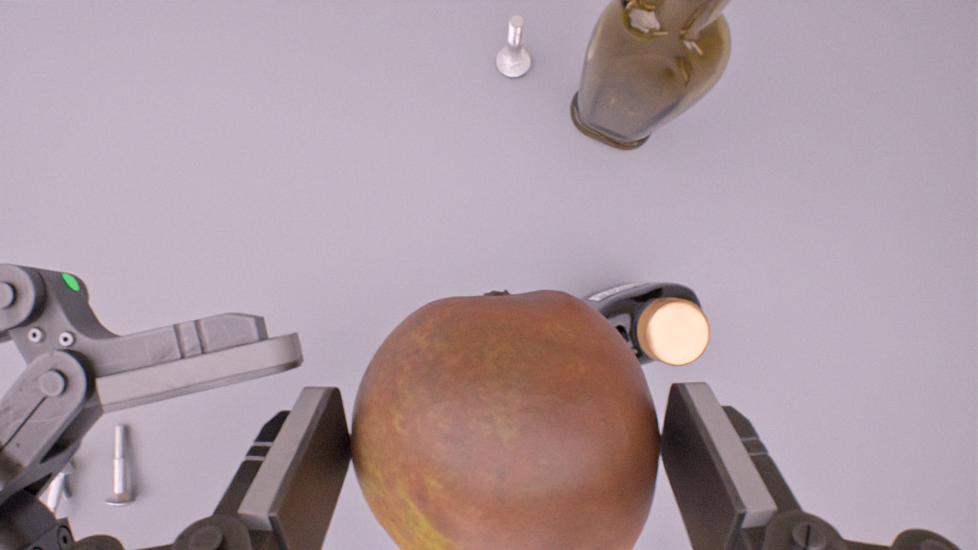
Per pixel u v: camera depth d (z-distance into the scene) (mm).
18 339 86
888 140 369
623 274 375
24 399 82
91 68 383
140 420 383
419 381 94
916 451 370
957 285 368
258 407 381
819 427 372
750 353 373
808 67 370
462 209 377
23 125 385
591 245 375
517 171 376
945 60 367
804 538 65
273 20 379
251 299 381
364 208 378
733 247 373
